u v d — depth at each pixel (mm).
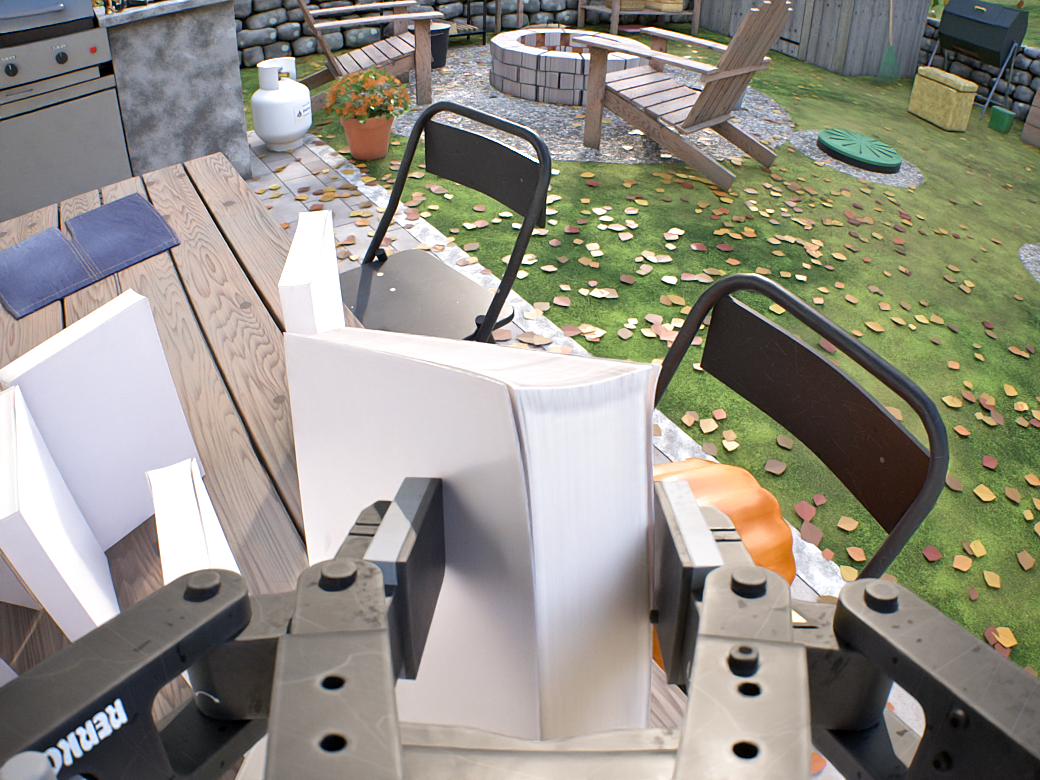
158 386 513
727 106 3178
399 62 3680
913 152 3929
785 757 51
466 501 126
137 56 2345
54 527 373
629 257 2464
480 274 2321
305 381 237
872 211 3007
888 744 80
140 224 988
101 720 62
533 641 110
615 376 111
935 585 1372
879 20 5513
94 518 497
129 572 504
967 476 1645
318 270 523
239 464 606
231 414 657
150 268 882
